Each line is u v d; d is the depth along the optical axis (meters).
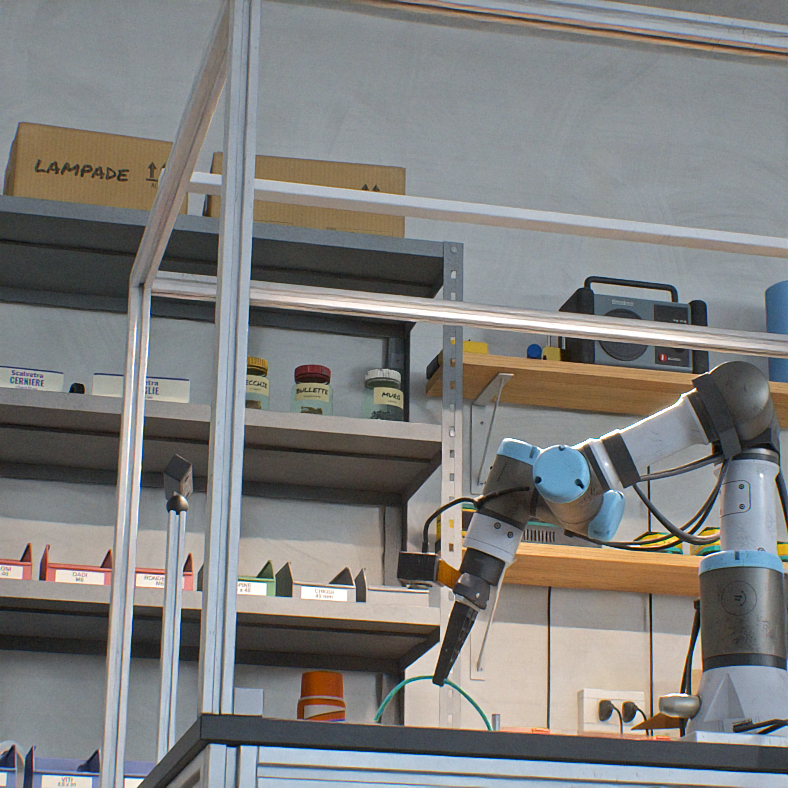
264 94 4.114
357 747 2.008
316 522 3.870
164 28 4.113
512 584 3.922
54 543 3.744
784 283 4.066
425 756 2.030
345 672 3.795
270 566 3.442
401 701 3.776
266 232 3.557
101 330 3.888
